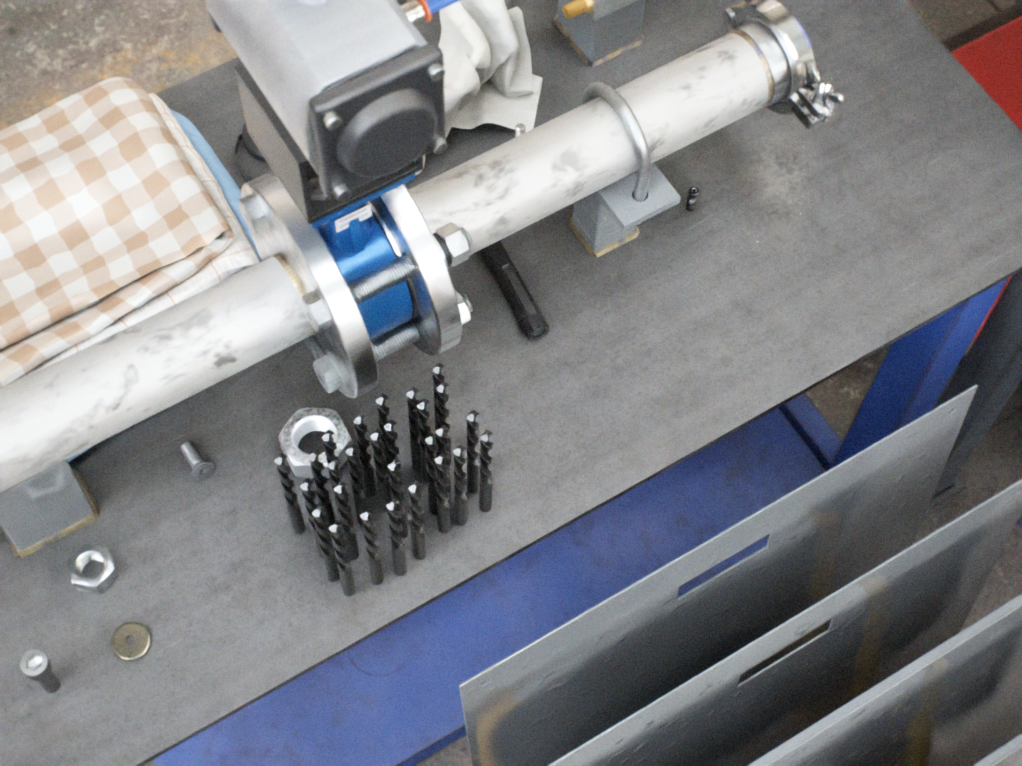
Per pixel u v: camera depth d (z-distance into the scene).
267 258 1.145
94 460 1.181
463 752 1.835
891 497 1.405
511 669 1.217
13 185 1.237
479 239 1.119
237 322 1.063
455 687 1.684
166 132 1.260
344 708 1.672
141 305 1.200
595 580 1.740
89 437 1.048
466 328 1.237
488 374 1.219
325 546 1.080
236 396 1.207
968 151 1.320
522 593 1.732
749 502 1.785
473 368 1.221
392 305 1.084
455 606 1.724
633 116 1.130
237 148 1.305
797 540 1.354
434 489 1.124
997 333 1.642
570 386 1.216
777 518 1.285
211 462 1.182
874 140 1.323
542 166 1.121
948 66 1.358
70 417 1.034
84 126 1.273
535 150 1.124
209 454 1.185
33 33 2.284
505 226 1.125
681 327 1.241
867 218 1.289
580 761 1.192
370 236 1.067
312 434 1.194
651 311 1.247
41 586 1.137
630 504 1.781
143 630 1.120
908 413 1.581
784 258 1.270
